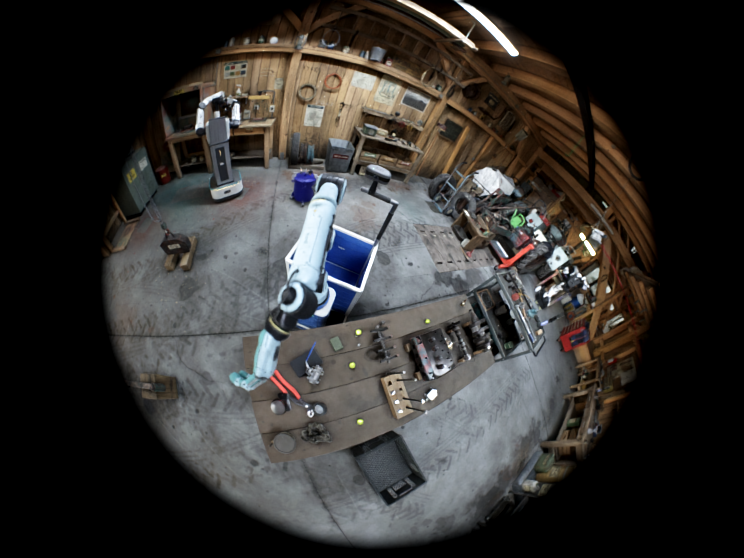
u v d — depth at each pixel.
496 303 1.924
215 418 0.730
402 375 0.813
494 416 1.525
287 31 0.834
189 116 1.135
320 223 0.444
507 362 2.072
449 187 3.718
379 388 0.741
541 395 1.913
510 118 3.001
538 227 3.898
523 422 1.540
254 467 0.626
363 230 2.452
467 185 3.678
